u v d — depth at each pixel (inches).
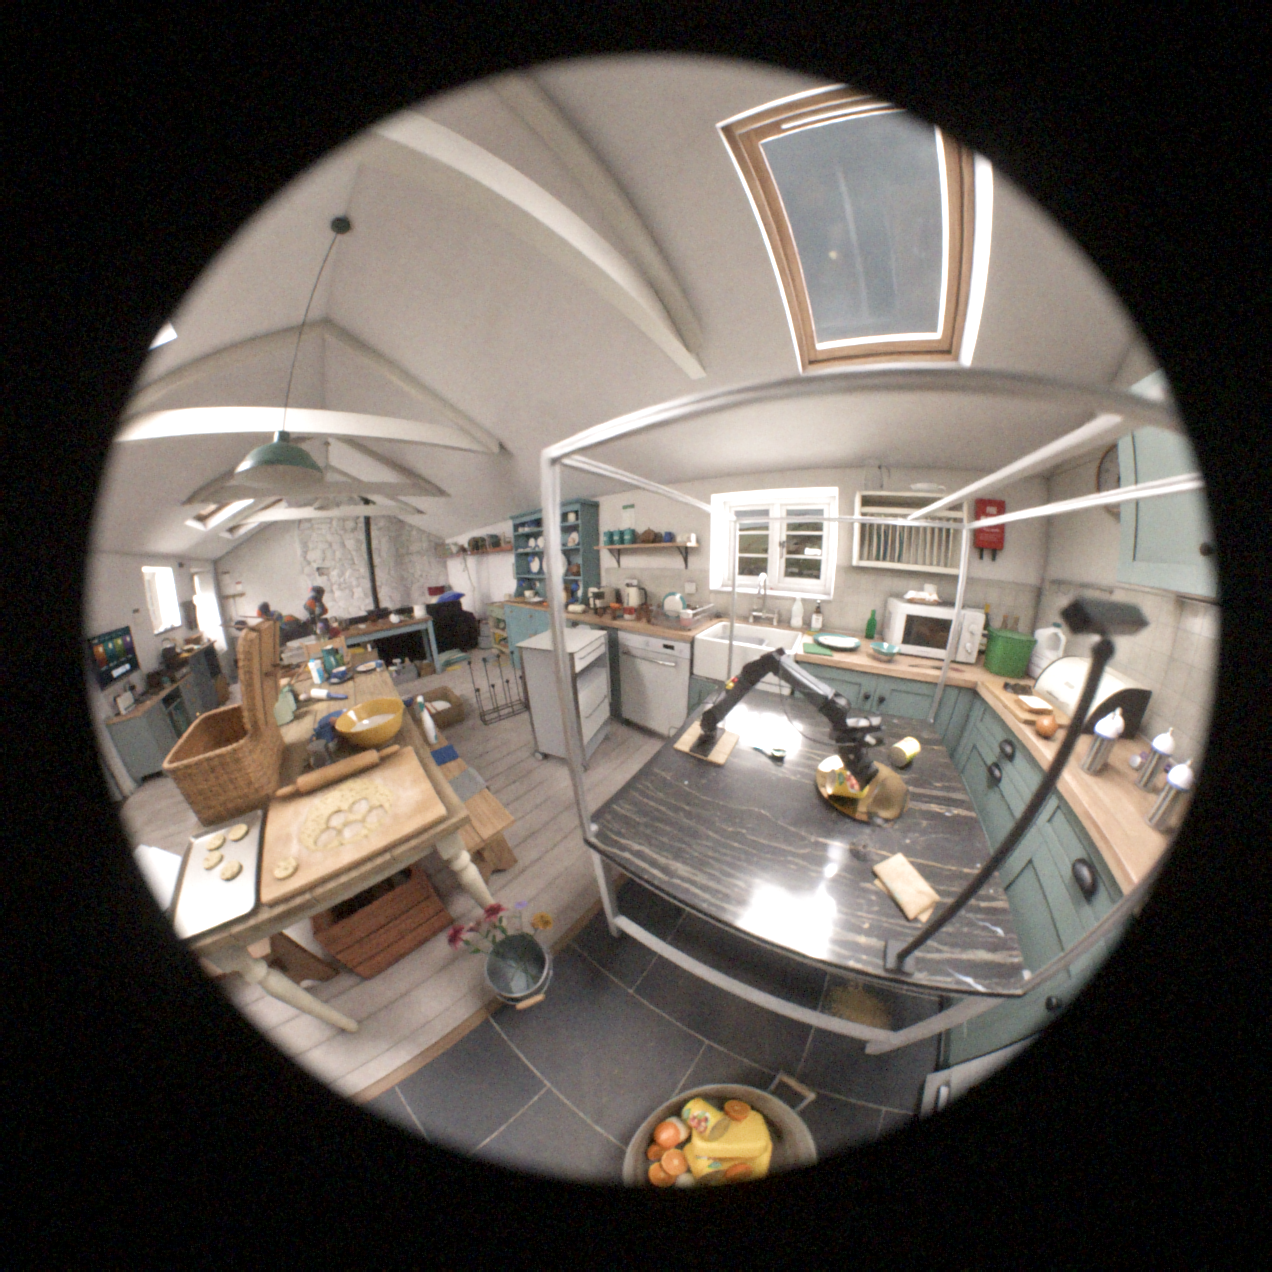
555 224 15.50
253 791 13.95
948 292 17.94
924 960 8.43
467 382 56.10
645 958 26.53
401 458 96.91
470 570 194.50
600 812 27.00
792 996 18.98
